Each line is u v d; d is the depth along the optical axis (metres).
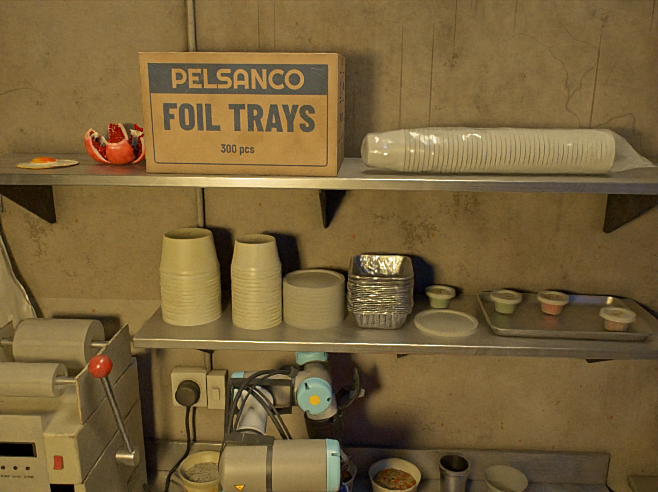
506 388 1.403
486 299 1.296
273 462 0.869
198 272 1.144
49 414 1.078
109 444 1.165
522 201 1.283
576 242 1.303
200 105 1.006
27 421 1.011
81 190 1.313
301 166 1.021
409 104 1.238
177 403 1.405
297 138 1.009
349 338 1.113
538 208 1.286
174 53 0.986
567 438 1.432
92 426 1.084
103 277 1.366
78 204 1.322
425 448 1.446
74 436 1.019
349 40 1.209
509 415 1.421
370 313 1.127
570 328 1.164
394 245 1.320
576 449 1.439
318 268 1.341
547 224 1.295
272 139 1.012
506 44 1.199
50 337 1.175
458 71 1.217
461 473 1.346
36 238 1.347
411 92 1.231
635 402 1.400
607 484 1.462
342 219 1.309
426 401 1.420
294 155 1.017
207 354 1.387
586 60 1.202
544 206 1.284
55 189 1.315
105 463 1.145
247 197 1.303
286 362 1.406
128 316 1.389
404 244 1.318
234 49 1.222
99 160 1.123
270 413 0.963
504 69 1.212
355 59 1.218
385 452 1.445
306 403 1.061
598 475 1.440
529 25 1.188
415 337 1.120
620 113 1.227
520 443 1.440
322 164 1.018
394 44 1.207
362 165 1.158
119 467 1.216
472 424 1.431
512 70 1.212
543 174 1.071
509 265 1.322
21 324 1.194
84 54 1.235
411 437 1.447
